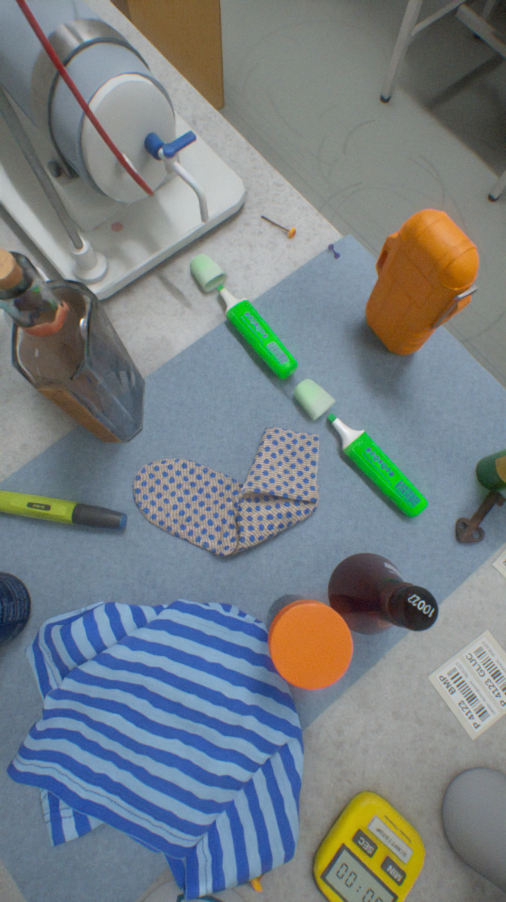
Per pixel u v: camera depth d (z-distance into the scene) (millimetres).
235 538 341
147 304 394
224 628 307
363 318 391
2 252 183
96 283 375
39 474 355
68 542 343
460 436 368
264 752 294
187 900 277
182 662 300
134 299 395
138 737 294
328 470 359
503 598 343
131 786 295
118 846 300
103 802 295
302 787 312
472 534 345
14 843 300
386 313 347
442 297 287
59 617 321
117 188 330
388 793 312
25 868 297
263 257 407
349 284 397
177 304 394
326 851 293
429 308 302
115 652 296
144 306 393
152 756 294
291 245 410
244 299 377
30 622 330
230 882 280
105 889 295
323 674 240
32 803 305
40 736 296
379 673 330
